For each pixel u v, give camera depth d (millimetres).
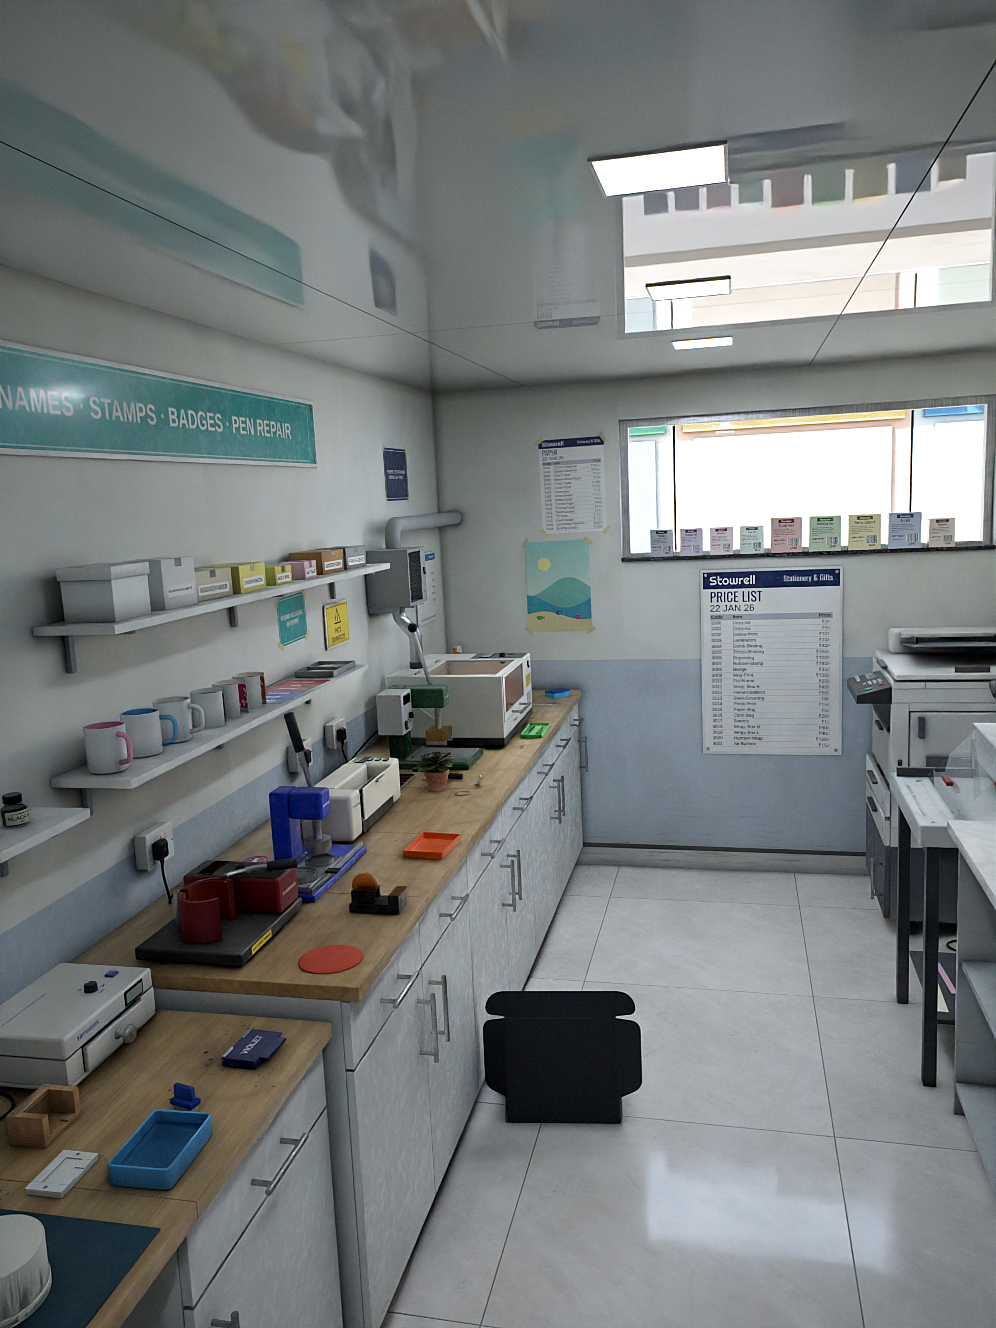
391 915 2302
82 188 1542
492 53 1139
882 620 4467
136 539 2403
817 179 1677
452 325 2902
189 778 2624
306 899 2398
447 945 2646
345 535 3680
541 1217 2572
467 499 4796
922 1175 2665
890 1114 2921
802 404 4394
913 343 3830
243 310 2540
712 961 3896
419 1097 2407
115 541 2322
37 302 2076
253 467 2986
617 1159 2778
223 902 2235
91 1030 1817
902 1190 2613
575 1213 2581
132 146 1376
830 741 4596
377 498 4011
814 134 1459
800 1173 2691
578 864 4970
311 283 2266
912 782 3318
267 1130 1750
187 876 2289
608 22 1079
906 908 3465
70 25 1033
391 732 3483
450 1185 2706
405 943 2315
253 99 1235
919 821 2943
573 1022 2907
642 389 4533
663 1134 2875
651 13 1064
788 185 1701
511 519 4764
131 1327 1545
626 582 4692
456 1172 2757
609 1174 2719
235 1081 1781
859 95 1322
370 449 3940
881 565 4430
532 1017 2916
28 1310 1282
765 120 1392
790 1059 3217
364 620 3859
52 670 2106
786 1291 2308
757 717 4651
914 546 4373
